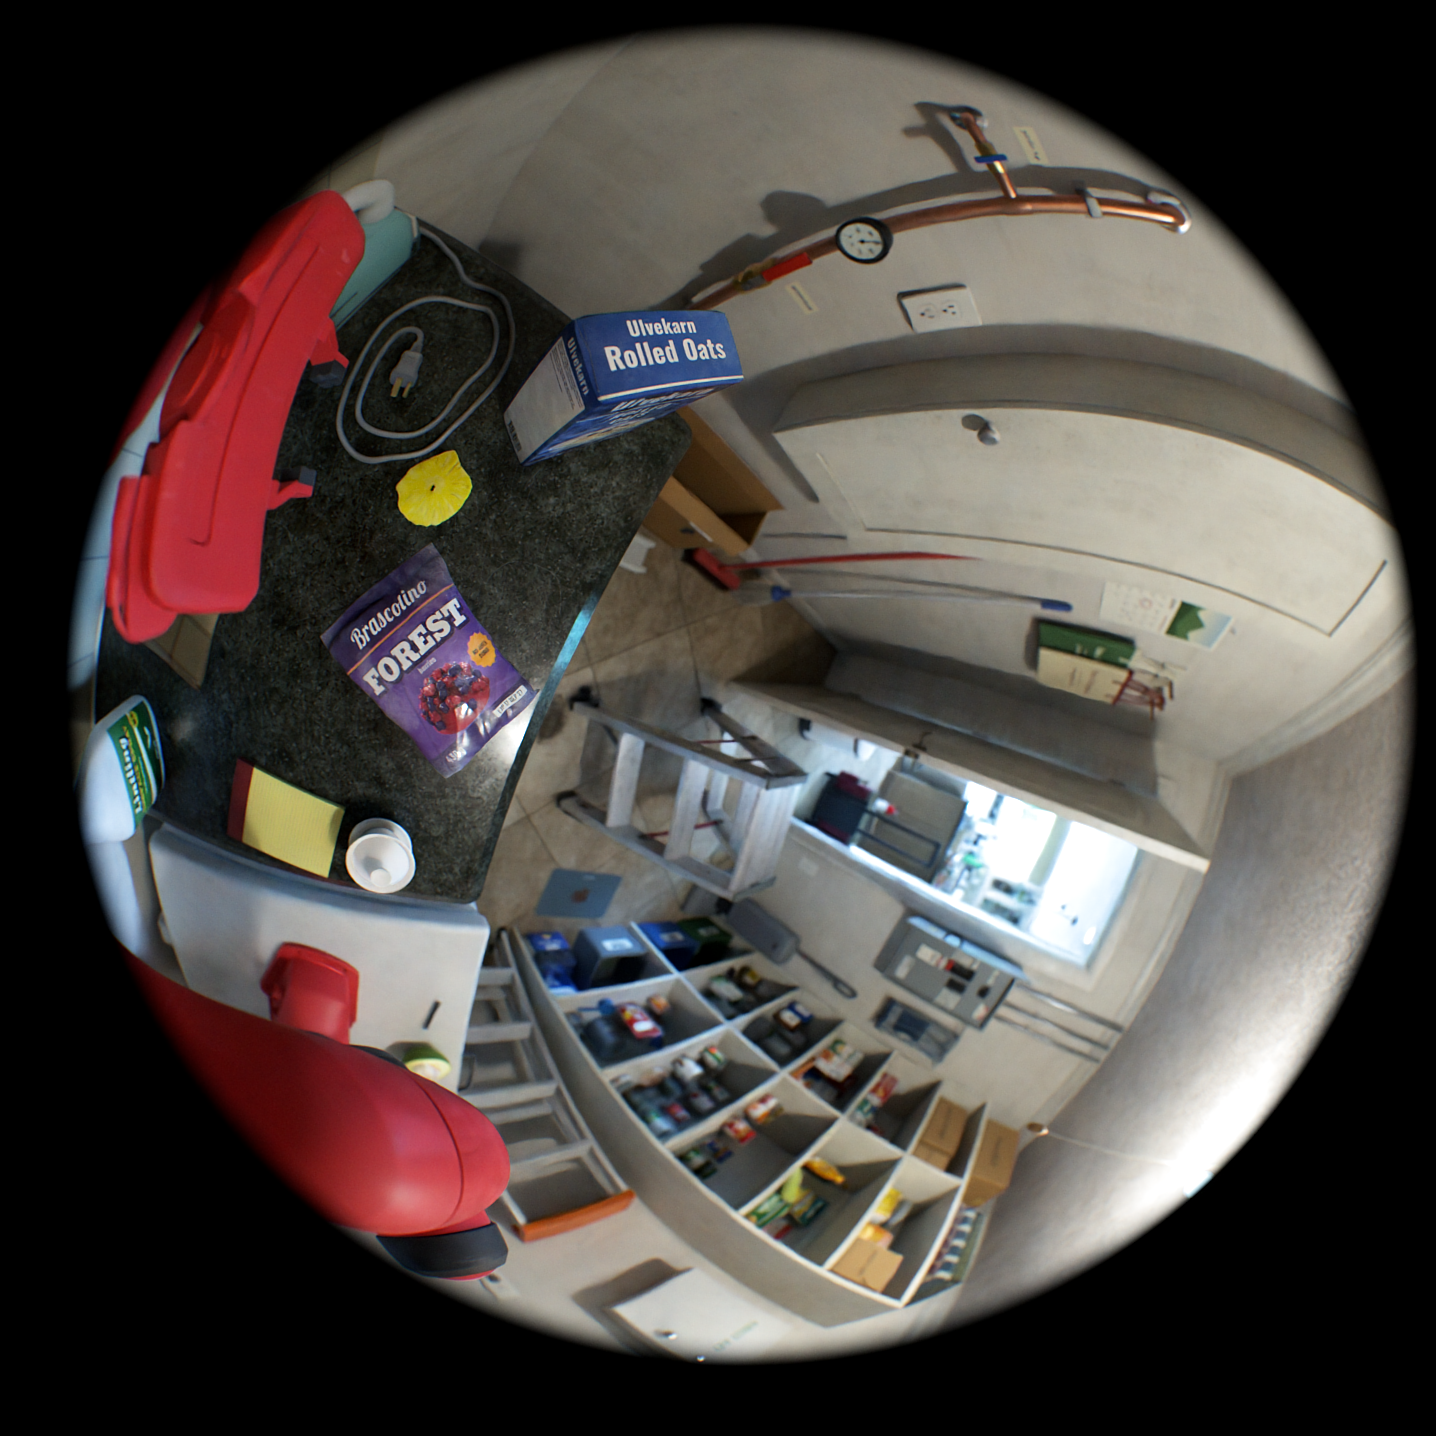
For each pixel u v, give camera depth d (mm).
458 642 324
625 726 1246
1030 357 380
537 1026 1022
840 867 2060
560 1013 1066
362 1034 317
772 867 1249
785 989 1934
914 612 1548
